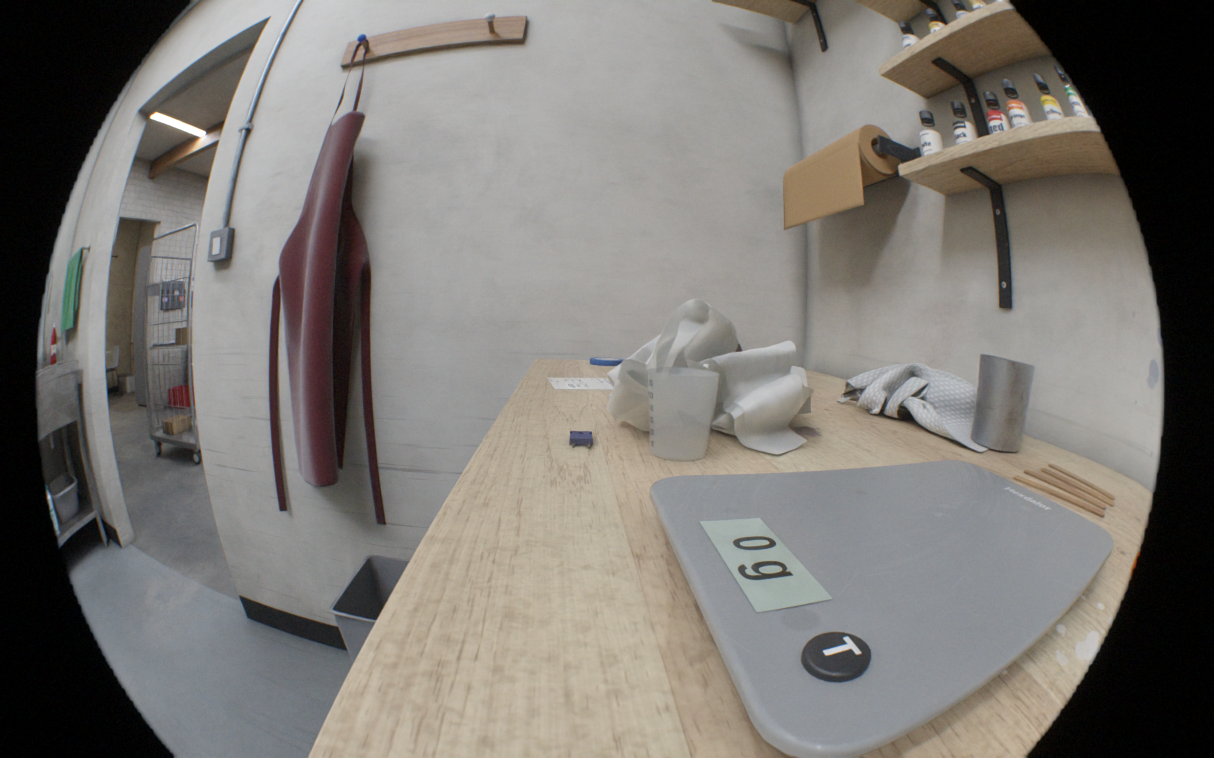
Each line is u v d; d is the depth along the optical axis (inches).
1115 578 2.15
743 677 3.17
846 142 23.07
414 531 40.48
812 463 11.58
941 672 2.51
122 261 144.58
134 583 32.31
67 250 24.03
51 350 23.17
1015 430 11.26
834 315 34.83
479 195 36.35
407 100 34.11
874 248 28.25
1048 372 12.67
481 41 33.03
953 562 4.41
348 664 39.93
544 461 11.34
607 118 35.96
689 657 4.38
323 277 31.22
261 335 36.41
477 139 35.46
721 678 3.97
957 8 9.49
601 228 37.56
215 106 83.62
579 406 18.40
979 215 16.70
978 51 10.02
